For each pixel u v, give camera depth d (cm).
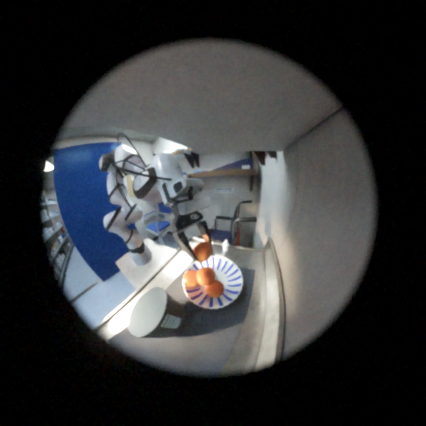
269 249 31.2
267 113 7.6
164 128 11.8
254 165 86.6
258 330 7.5
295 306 5.9
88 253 38.2
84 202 40.2
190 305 18.3
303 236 13.2
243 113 9.0
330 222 5.9
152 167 20.4
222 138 19.8
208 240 25.6
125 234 33.5
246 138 18.7
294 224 18.3
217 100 6.6
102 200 63.9
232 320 12.7
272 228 37.8
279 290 13.2
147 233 143.0
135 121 6.9
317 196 9.5
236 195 107.1
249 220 52.6
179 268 34.4
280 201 30.4
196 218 24.2
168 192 19.6
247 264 34.1
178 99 5.7
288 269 15.4
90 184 45.5
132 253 38.0
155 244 62.4
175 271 32.6
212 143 23.2
